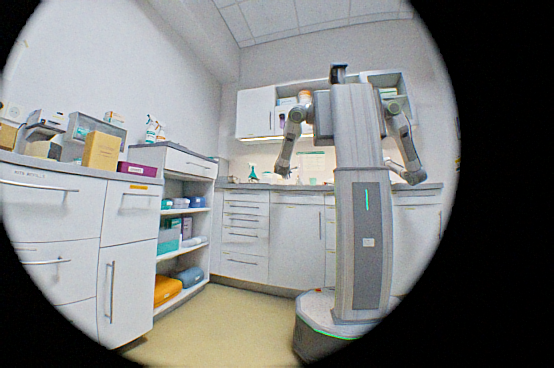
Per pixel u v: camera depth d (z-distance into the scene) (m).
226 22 2.454
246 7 2.219
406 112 1.746
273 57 2.656
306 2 2.082
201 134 2.309
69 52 1.028
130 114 1.425
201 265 1.670
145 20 1.578
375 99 1.024
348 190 0.851
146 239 0.970
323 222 1.481
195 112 2.219
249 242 1.669
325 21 2.305
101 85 1.220
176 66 1.948
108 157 0.852
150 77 1.622
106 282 0.730
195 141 2.186
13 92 0.772
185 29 1.912
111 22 1.281
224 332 1.038
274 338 0.982
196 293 1.504
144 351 0.799
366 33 2.210
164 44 1.794
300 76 2.437
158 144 1.278
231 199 1.825
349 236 0.805
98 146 0.817
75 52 1.061
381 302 0.693
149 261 0.950
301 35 2.562
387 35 2.098
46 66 0.917
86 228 0.688
